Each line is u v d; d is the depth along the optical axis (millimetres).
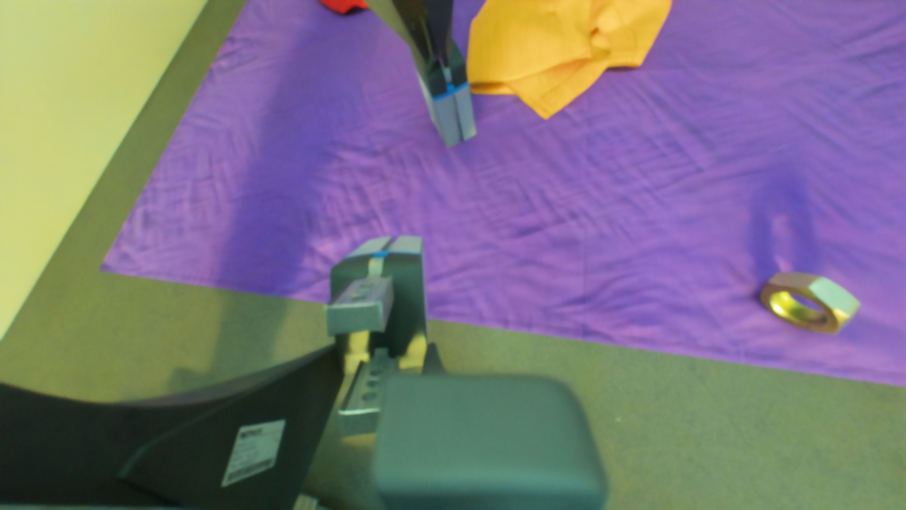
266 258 339
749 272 251
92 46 419
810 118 286
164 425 55
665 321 249
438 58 255
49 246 398
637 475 220
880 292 231
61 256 398
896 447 201
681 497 211
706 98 312
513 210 307
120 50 447
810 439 210
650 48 346
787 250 252
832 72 298
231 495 71
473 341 271
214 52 497
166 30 500
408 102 383
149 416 53
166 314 338
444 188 330
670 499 212
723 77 317
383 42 430
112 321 347
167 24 500
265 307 319
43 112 382
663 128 309
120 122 455
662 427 227
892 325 223
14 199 367
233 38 499
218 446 67
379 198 340
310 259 329
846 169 265
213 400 66
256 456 79
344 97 406
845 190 260
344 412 91
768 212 264
